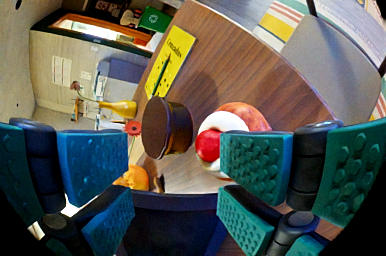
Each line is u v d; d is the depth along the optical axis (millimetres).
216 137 102
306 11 599
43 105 1936
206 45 245
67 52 1605
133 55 2125
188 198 120
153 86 384
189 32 300
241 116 110
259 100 149
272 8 845
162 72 345
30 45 1117
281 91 128
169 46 353
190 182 208
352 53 159
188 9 329
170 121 204
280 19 790
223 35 215
